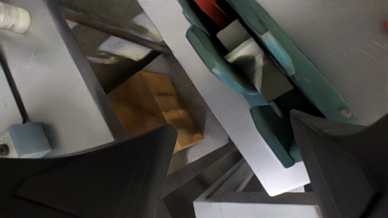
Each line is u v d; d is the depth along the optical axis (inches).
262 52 6.77
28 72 21.03
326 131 2.26
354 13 9.55
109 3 30.80
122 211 3.58
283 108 10.42
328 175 2.31
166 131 5.26
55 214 2.62
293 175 10.68
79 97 17.73
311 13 10.29
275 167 11.05
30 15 20.81
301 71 10.07
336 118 4.60
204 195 15.49
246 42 5.75
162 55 45.48
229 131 12.12
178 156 43.92
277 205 12.26
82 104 17.57
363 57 9.42
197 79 12.97
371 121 9.31
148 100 36.34
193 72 13.09
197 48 5.60
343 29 9.73
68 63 18.32
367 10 9.35
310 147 2.99
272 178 11.12
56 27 19.13
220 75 5.60
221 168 49.86
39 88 20.23
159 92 38.11
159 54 49.89
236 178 18.52
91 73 18.78
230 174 20.06
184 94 43.21
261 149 11.35
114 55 42.52
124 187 3.69
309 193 13.21
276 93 6.90
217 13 7.53
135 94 37.58
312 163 3.15
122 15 33.99
